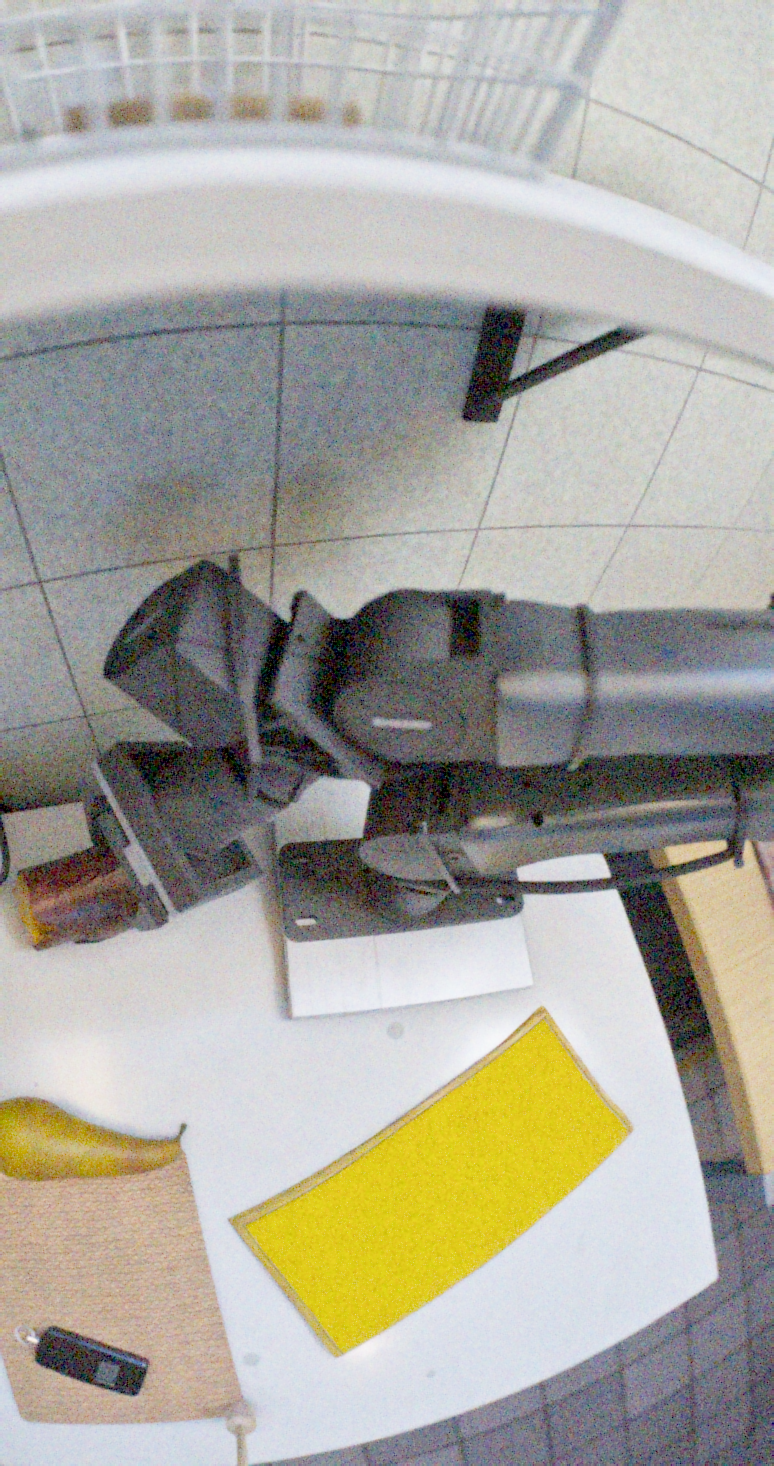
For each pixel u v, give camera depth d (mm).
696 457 352
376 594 438
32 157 77
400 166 69
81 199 62
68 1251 314
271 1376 264
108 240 69
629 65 118
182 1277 307
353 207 69
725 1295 693
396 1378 257
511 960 416
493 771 312
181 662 246
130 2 97
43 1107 338
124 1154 329
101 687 468
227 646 259
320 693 270
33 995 421
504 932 428
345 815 483
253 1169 355
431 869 349
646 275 77
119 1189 342
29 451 289
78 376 260
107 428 289
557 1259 298
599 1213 313
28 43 116
